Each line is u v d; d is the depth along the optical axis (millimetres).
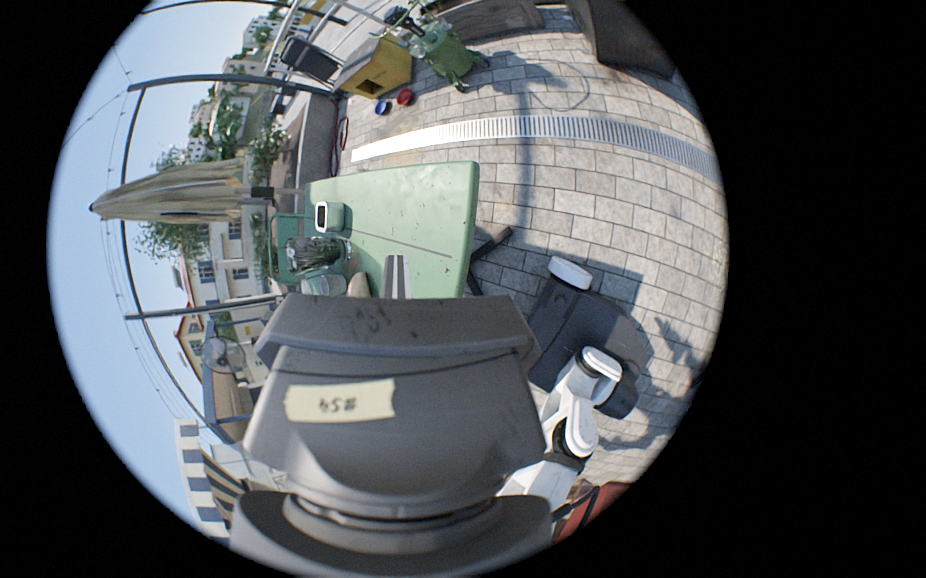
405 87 1208
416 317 64
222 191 875
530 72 555
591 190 500
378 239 401
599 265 497
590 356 329
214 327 3979
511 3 293
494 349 51
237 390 4073
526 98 627
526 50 510
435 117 1064
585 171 506
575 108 455
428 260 308
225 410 2262
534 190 711
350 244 488
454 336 56
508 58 609
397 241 358
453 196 264
